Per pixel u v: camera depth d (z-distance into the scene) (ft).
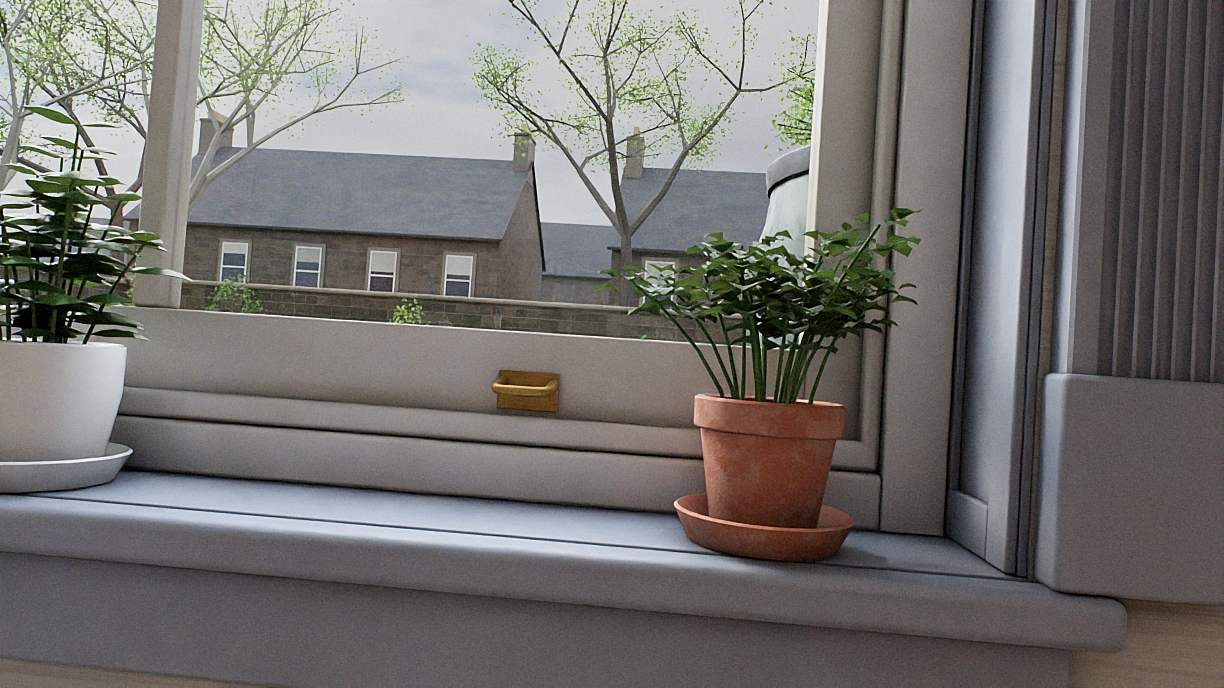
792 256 1.741
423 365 2.027
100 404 1.754
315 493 1.840
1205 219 1.431
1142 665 1.468
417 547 1.470
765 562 1.480
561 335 2.004
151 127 2.117
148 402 2.010
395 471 1.922
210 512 1.582
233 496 1.746
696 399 1.634
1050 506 1.426
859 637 1.457
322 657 1.532
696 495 1.769
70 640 1.572
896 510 1.829
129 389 2.021
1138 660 1.469
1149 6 1.437
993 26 1.791
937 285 1.839
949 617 1.390
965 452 1.793
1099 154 1.435
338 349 2.045
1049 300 1.502
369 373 2.037
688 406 1.972
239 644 1.546
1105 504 1.392
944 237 1.842
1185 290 1.428
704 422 1.586
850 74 1.968
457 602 1.516
